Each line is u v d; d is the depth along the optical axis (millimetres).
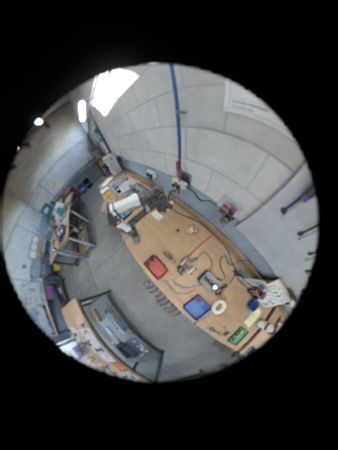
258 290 206
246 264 476
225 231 564
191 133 261
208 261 598
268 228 212
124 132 565
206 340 514
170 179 714
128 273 1446
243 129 95
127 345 525
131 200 438
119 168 1386
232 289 432
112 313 929
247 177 215
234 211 324
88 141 2026
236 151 181
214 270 553
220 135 179
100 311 945
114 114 370
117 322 809
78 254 1454
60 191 2445
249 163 170
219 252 607
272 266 220
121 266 1529
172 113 210
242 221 362
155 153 575
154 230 812
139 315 1019
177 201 871
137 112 285
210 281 455
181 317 914
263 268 313
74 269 1621
